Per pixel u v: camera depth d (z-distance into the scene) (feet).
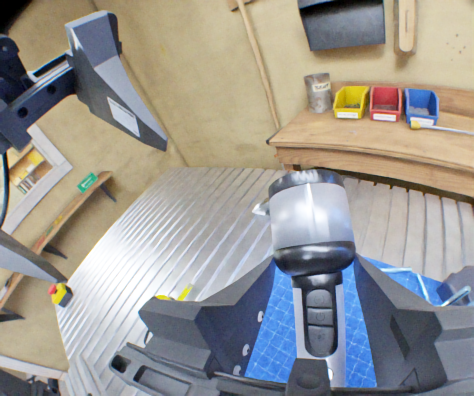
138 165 4.424
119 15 2.120
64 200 3.176
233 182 2.095
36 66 1.792
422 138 1.280
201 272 1.497
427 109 1.537
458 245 0.920
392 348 0.196
